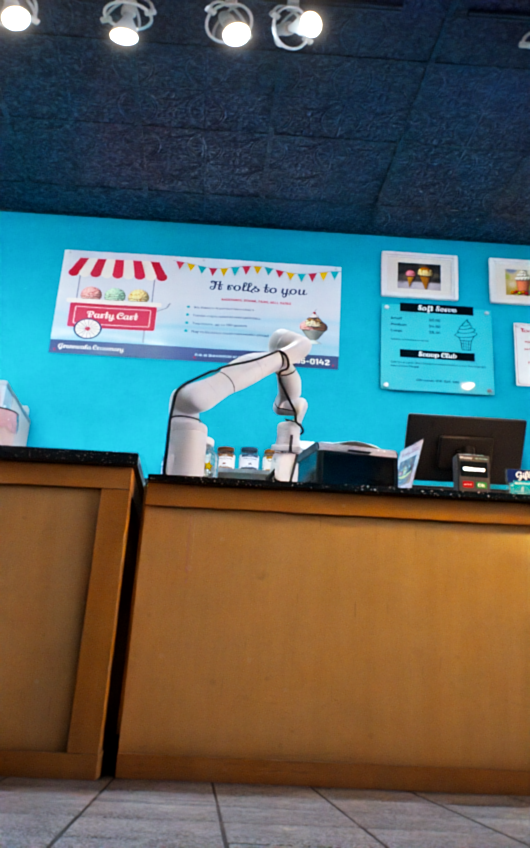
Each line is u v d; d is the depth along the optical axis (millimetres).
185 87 4169
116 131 4525
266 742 2051
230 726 2059
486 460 2379
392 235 5387
